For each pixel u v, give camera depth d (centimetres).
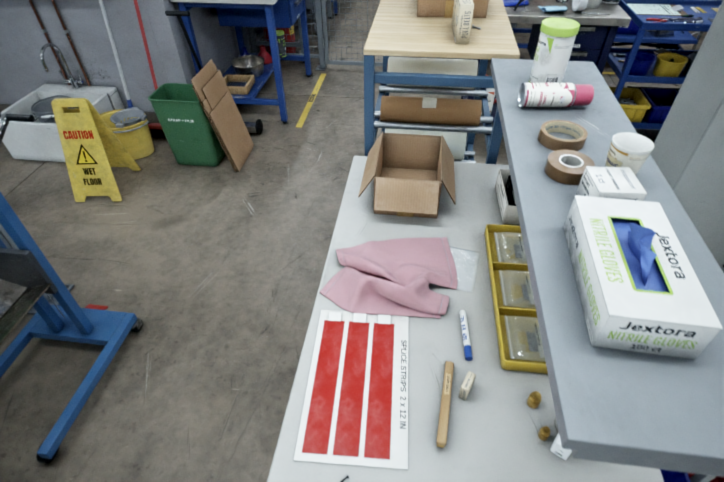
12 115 151.0
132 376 197.3
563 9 269.6
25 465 170.4
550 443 85.0
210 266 245.7
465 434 86.5
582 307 63.2
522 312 105.1
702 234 210.3
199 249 255.6
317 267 243.9
